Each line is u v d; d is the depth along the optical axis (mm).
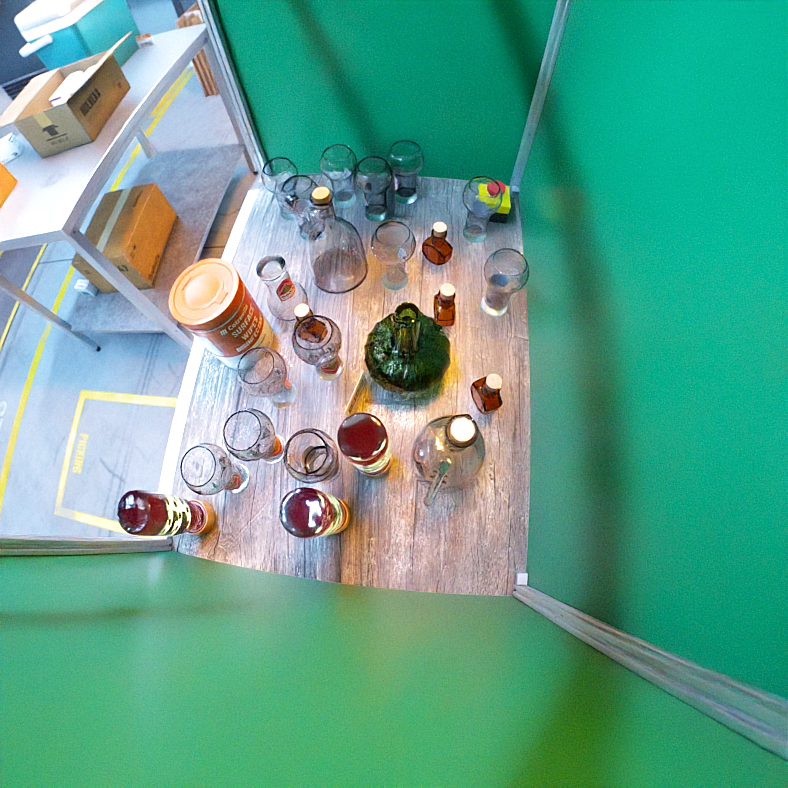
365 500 635
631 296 346
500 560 601
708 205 223
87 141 868
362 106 700
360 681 219
